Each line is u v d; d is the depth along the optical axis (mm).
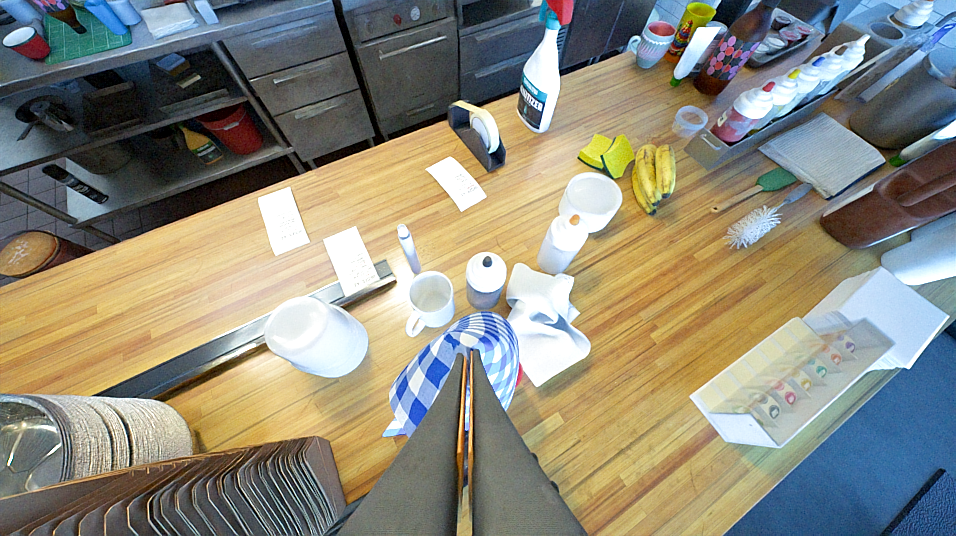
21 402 341
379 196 718
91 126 1454
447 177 728
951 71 676
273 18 1311
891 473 1419
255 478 285
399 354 566
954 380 1600
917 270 611
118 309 593
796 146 787
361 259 643
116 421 383
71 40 1198
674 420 526
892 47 758
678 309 611
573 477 489
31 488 339
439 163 758
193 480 221
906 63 840
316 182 732
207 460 250
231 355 540
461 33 1768
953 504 1362
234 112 1788
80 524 152
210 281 620
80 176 1733
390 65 1702
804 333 582
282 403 528
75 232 1892
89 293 606
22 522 182
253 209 696
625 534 459
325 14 1404
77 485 180
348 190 723
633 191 736
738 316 607
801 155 774
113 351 560
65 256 1592
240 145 1756
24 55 1120
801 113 803
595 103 868
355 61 1706
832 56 694
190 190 2041
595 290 626
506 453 70
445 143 793
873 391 552
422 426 81
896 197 586
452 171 737
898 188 588
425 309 596
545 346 559
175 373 544
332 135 1892
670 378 555
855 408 539
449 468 67
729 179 757
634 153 789
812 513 1350
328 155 2190
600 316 603
